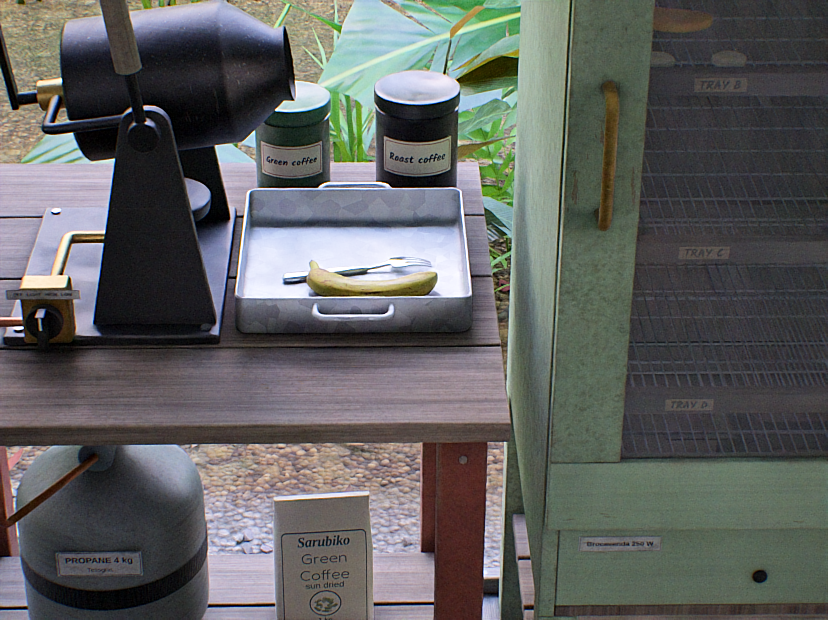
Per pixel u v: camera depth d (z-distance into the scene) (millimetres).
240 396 1845
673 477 1917
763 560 2001
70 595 2217
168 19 1886
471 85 3359
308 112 2162
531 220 2079
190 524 2240
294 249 2107
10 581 2478
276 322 1940
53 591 2227
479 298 2020
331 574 2330
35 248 2087
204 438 1808
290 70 1970
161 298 1928
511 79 3313
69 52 1875
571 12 1680
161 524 2200
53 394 1846
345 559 2322
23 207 2202
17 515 2053
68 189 2244
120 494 2196
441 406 1831
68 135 3726
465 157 3992
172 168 1853
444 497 1881
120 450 2226
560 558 1993
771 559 2001
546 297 1908
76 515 2182
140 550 2192
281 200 2155
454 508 1888
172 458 2270
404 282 1986
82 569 2190
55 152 3720
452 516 1893
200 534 2277
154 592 2230
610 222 1723
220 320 1952
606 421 1880
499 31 3675
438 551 1916
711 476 1918
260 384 1864
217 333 1928
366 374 1882
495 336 1950
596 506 1934
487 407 1831
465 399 1843
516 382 2307
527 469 2153
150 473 2226
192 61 1863
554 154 1817
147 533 2191
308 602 2348
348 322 1909
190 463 2289
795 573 2011
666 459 1912
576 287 1800
